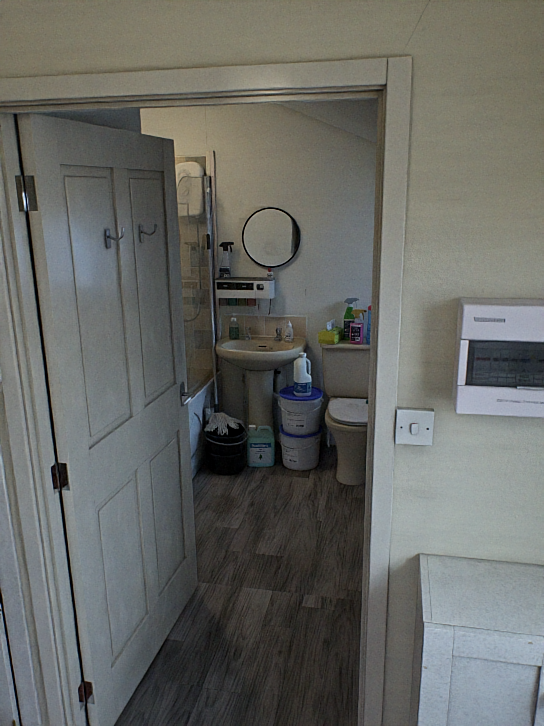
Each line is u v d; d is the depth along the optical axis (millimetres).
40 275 1658
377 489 1500
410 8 1219
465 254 1326
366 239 4129
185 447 2691
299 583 2968
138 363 2204
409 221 1330
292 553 3215
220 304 4455
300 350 4138
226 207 4254
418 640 1429
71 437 1808
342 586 2942
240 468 4145
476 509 1481
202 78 1318
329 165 4045
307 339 4399
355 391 4233
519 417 1400
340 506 3687
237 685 2359
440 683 1309
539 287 1315
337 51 1266
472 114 1249
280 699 2292
